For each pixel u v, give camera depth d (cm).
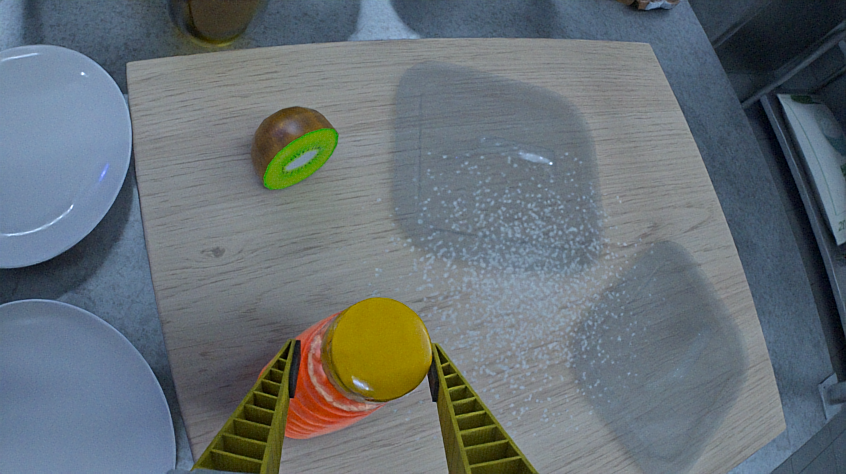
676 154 54.8
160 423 32.6
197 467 15.8
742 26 178.5
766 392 49.3
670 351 46.6
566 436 40.9
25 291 33.4
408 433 37.3
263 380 21.6
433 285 41.4
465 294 42.0
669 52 63.4
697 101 62.1
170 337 34.4
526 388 41.1
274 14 46.8
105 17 41.6
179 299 35.3
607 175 50.4
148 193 36.8
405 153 44.2
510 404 40.3
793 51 211.2
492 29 54.3
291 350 24.3
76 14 40.8
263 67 42.7
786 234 60.7
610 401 43.0
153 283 35.2
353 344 23.3
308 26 47.5
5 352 30.9
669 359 46.3
